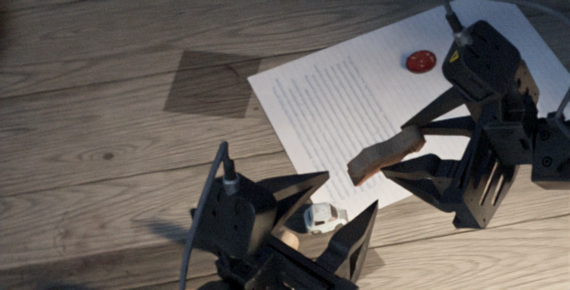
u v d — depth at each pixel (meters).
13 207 1.033
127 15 1.183
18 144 1.079
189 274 0.981
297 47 1.145
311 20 1.168
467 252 0.985
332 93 1.103
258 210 0.646
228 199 0.652
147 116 1.095
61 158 1.067
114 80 1.128
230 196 0.650
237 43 1.152
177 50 1.149
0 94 1.120
